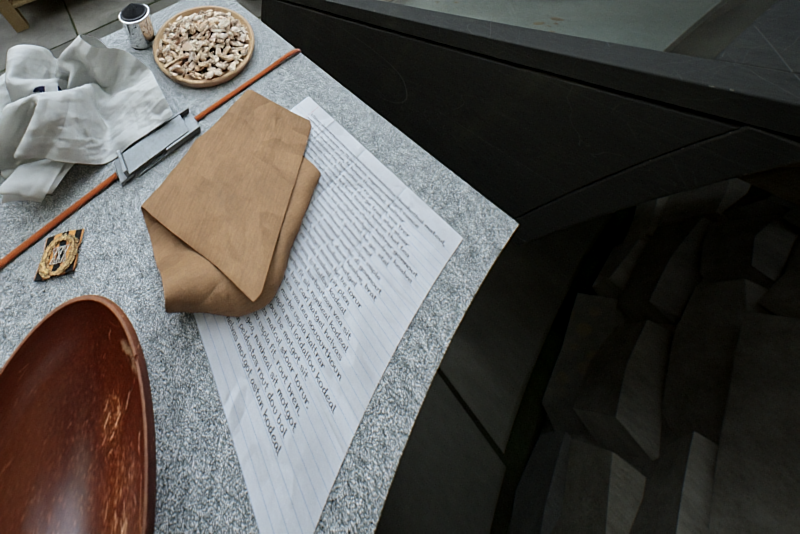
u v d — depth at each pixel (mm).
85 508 222
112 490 221
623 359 688
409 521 707
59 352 245
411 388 241
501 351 828
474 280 275
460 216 304
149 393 208
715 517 499
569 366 787
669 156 318
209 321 264
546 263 932
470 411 779
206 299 251
